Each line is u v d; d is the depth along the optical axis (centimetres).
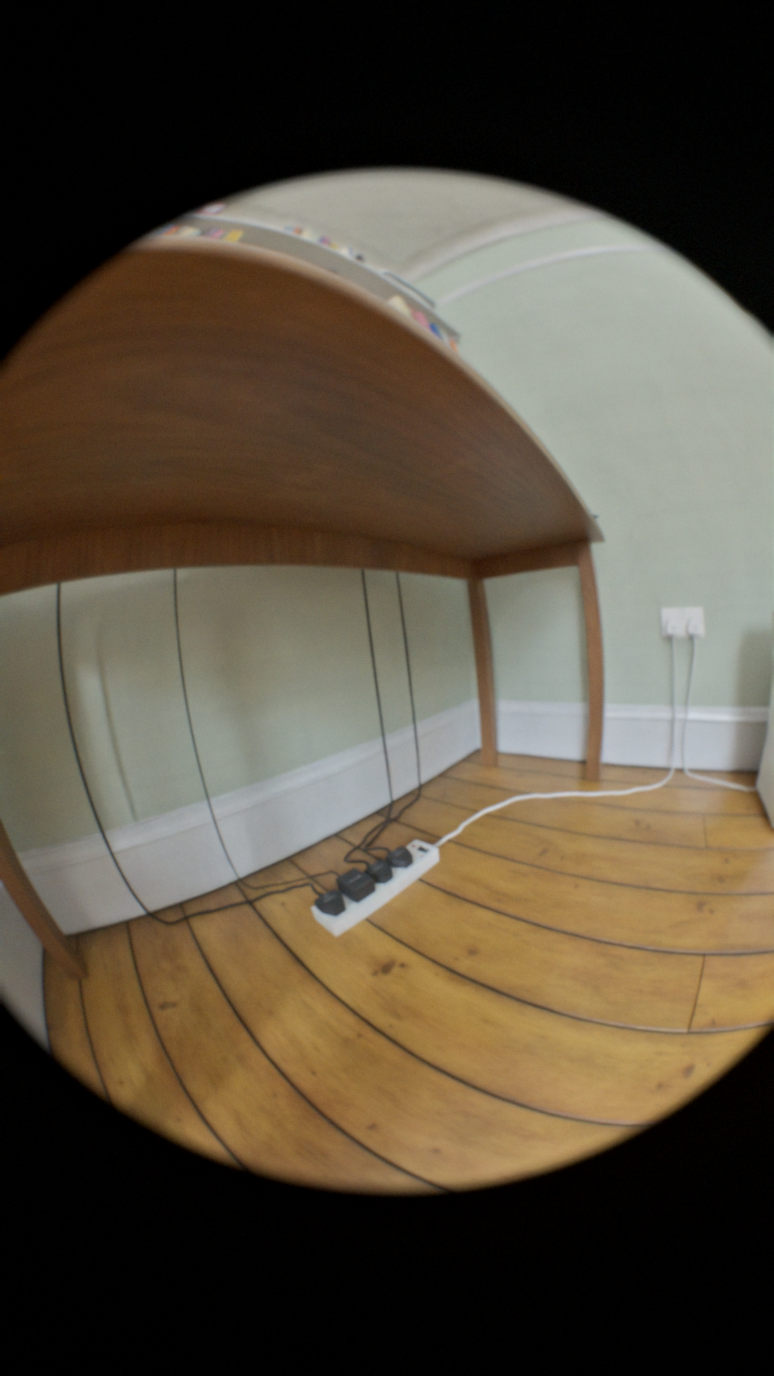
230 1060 15.1
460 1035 22.0
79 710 37.3
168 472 24.8
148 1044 11.6
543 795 80.7
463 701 122.2
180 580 51.8
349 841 73.3
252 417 21.1
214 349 11.2
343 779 79.1
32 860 23.2
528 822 70.6
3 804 21.3
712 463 46.1
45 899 22.4
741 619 53.4
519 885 50.0
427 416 25.6
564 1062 13.4
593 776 81.6
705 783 59.4
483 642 101.6
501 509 54.5
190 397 15.3
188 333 8.5
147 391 12.0
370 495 45.2
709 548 56.7
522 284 54.7
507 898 47.3
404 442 30.7
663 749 75.8
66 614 34.6
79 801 35.4
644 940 27.2
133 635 45.5
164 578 49.2
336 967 35.7
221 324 9.0
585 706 94.9
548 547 81.6
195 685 55.2
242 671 62.7
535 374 75.7
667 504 62.8
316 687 76.2
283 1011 26.1
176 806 50.8
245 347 12.2
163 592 49.4
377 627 90.2
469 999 27.9
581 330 53.9
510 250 42.5
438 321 78.1
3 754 23.2
